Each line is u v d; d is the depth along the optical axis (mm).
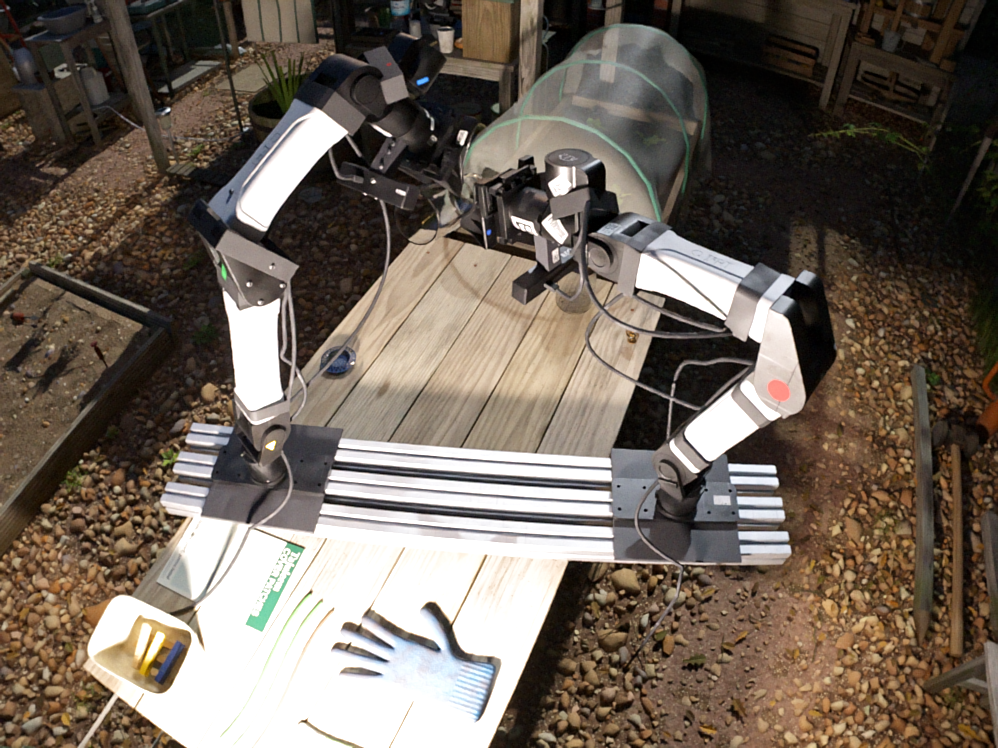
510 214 795
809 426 2014
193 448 1012
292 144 638
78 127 3715
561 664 1493
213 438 999
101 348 2127
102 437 1921
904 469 1887
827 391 2123
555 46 4456
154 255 2663
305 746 697
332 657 798
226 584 861
